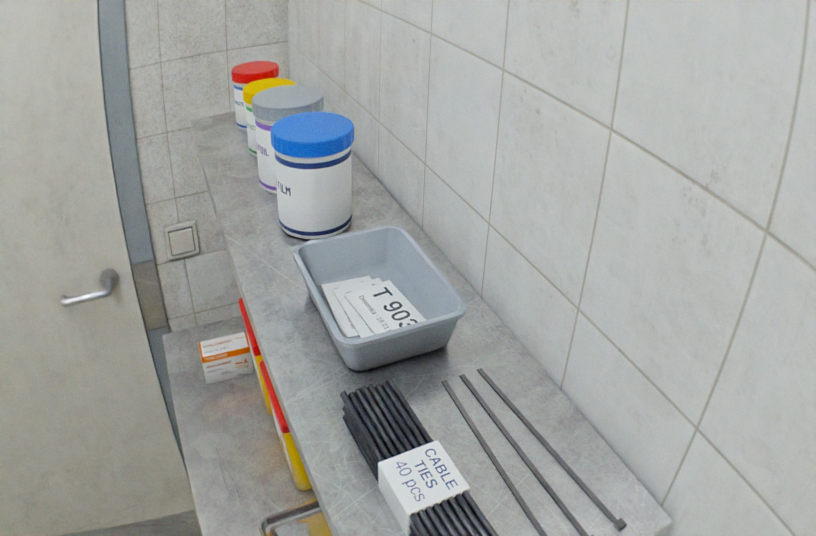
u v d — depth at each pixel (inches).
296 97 31.35
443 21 24.35
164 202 50.49
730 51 12.11
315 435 19.06
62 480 57.38
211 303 57.55
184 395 46.89
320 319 23.97
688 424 15.74
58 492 57.76
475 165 24.38
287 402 20.17
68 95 41.24
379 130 33.29
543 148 19.96
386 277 26.42
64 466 56.76
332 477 17.72
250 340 42.04
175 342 52.15
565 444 19.19
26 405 51.14
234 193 32.53
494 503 17.21
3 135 39.16
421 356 22.50
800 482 11.84
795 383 11.96
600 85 16.71
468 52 23.07
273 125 27.85
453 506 15.84
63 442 55.43
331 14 37.39
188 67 45.96
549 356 21.98
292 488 40.49
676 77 13.95
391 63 30.08
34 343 49.05
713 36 12.46
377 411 18.63
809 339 11.44
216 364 47.69
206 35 45.40
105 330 52.69
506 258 23.55
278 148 26.85
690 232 14.66
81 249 47.95
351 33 34.61
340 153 27.36
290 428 19.83
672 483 16.64
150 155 47.87
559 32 17.83
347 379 21.29
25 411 51.34
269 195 32.45
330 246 25.53
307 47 43.82
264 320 23.70
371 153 35.12
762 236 12.44
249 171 34.89
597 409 19.76
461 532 15.13
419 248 25.20
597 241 18.31
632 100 15.65
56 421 53.92
